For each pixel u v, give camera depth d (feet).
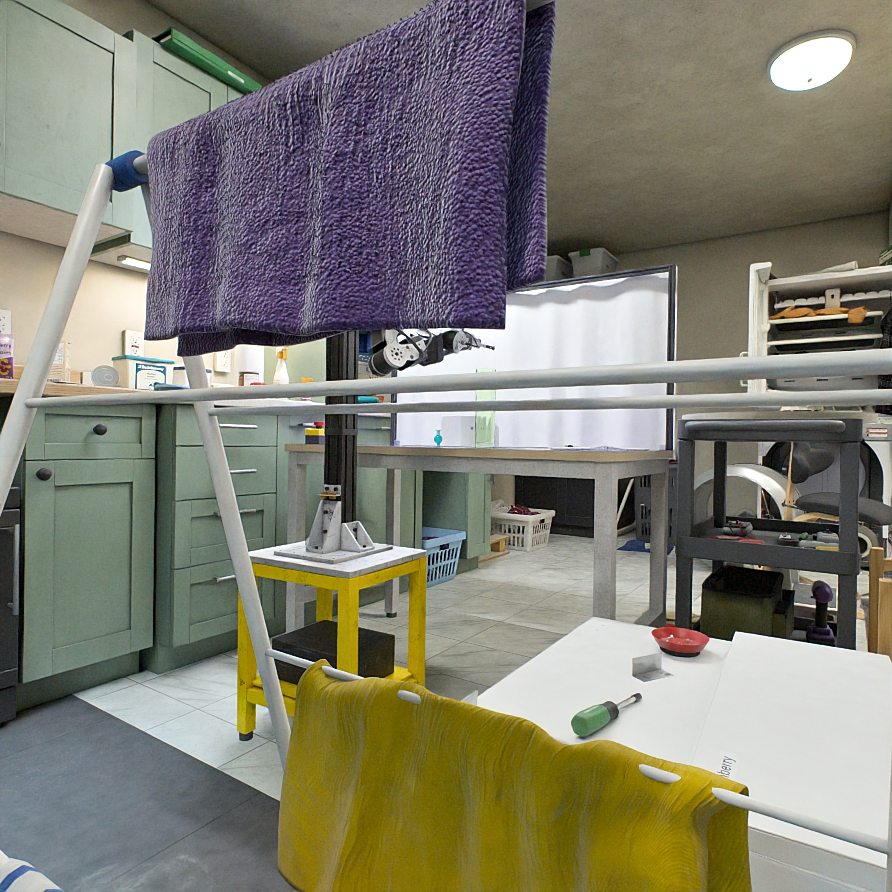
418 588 5.131
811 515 9.157
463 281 0.913
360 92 1.048
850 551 4.795
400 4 7.720
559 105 9.976
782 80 8.725
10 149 5.465
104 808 3.999
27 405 1.367
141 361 6.862
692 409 16.587
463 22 0.923
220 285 1.277
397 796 1.534
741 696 2.959
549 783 1.296
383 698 1.573
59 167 5.808
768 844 1.928
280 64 8.999
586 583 10.612
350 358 5.054
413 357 4.647
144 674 6.255
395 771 1.553
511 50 0.886
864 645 7.529
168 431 6.167
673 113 10.163
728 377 0.556
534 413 7.465
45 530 5.306
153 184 1.394
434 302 0.957
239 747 4.813
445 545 10.381
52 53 5.741
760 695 2.975
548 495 16.160
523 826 1.352
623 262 17.678
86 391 5.500
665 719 2.882
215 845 3.654
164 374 7.085
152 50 6.713
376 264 1.046
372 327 1.056
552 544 14.604
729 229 15.590
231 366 8.902
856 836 1.031
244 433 6.796
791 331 14.296
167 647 6.332
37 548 5.256
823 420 4.673
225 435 6.587
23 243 6.621
